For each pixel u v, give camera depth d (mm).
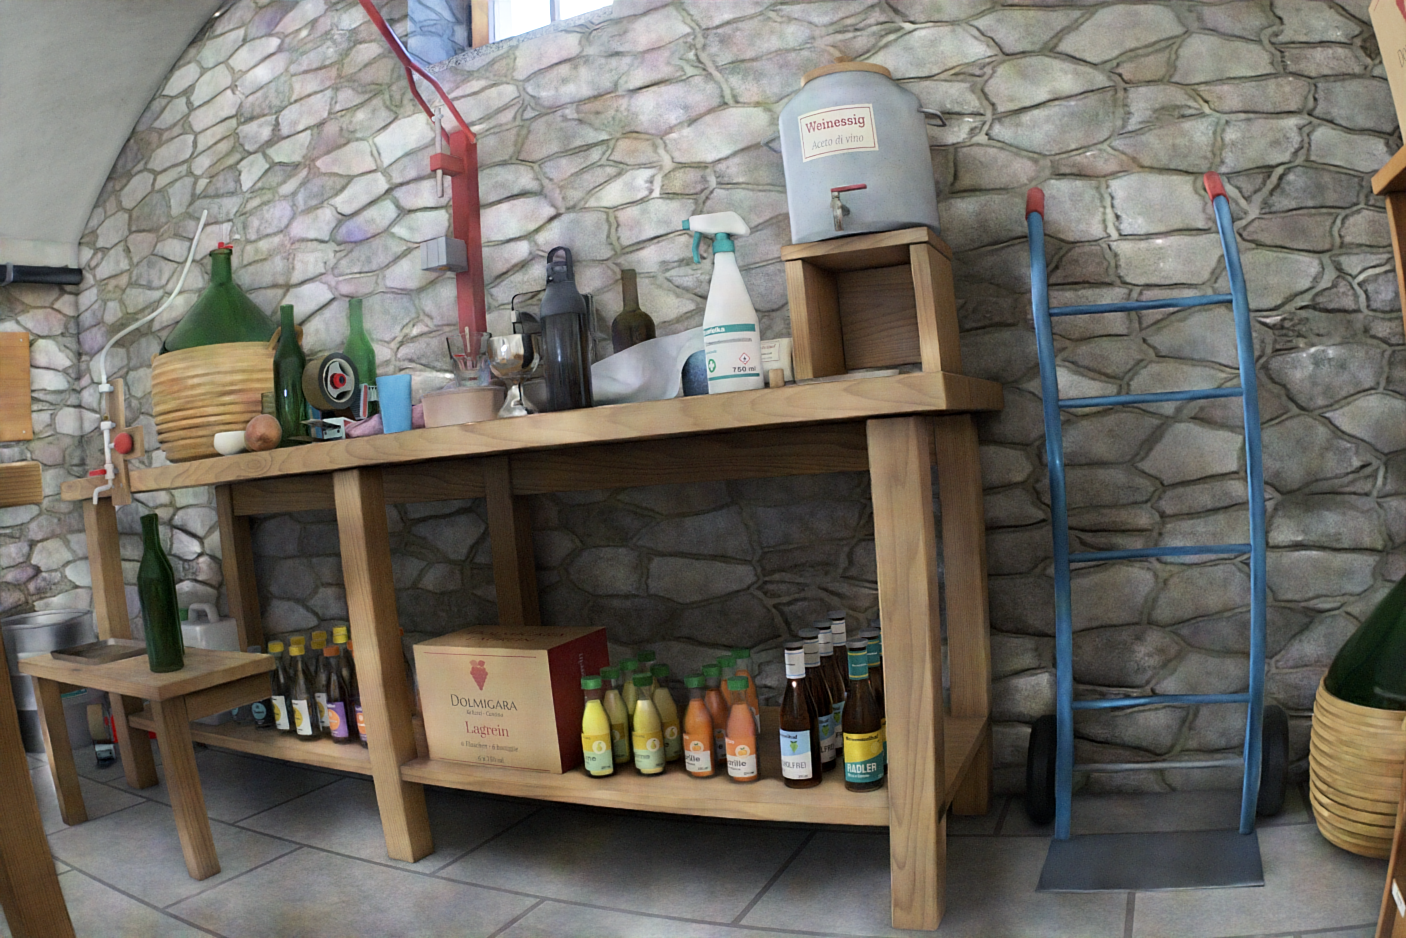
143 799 2085
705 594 2071
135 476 1961
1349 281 1476
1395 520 1471
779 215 1937
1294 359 1540
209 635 2068
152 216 2805
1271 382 1564
